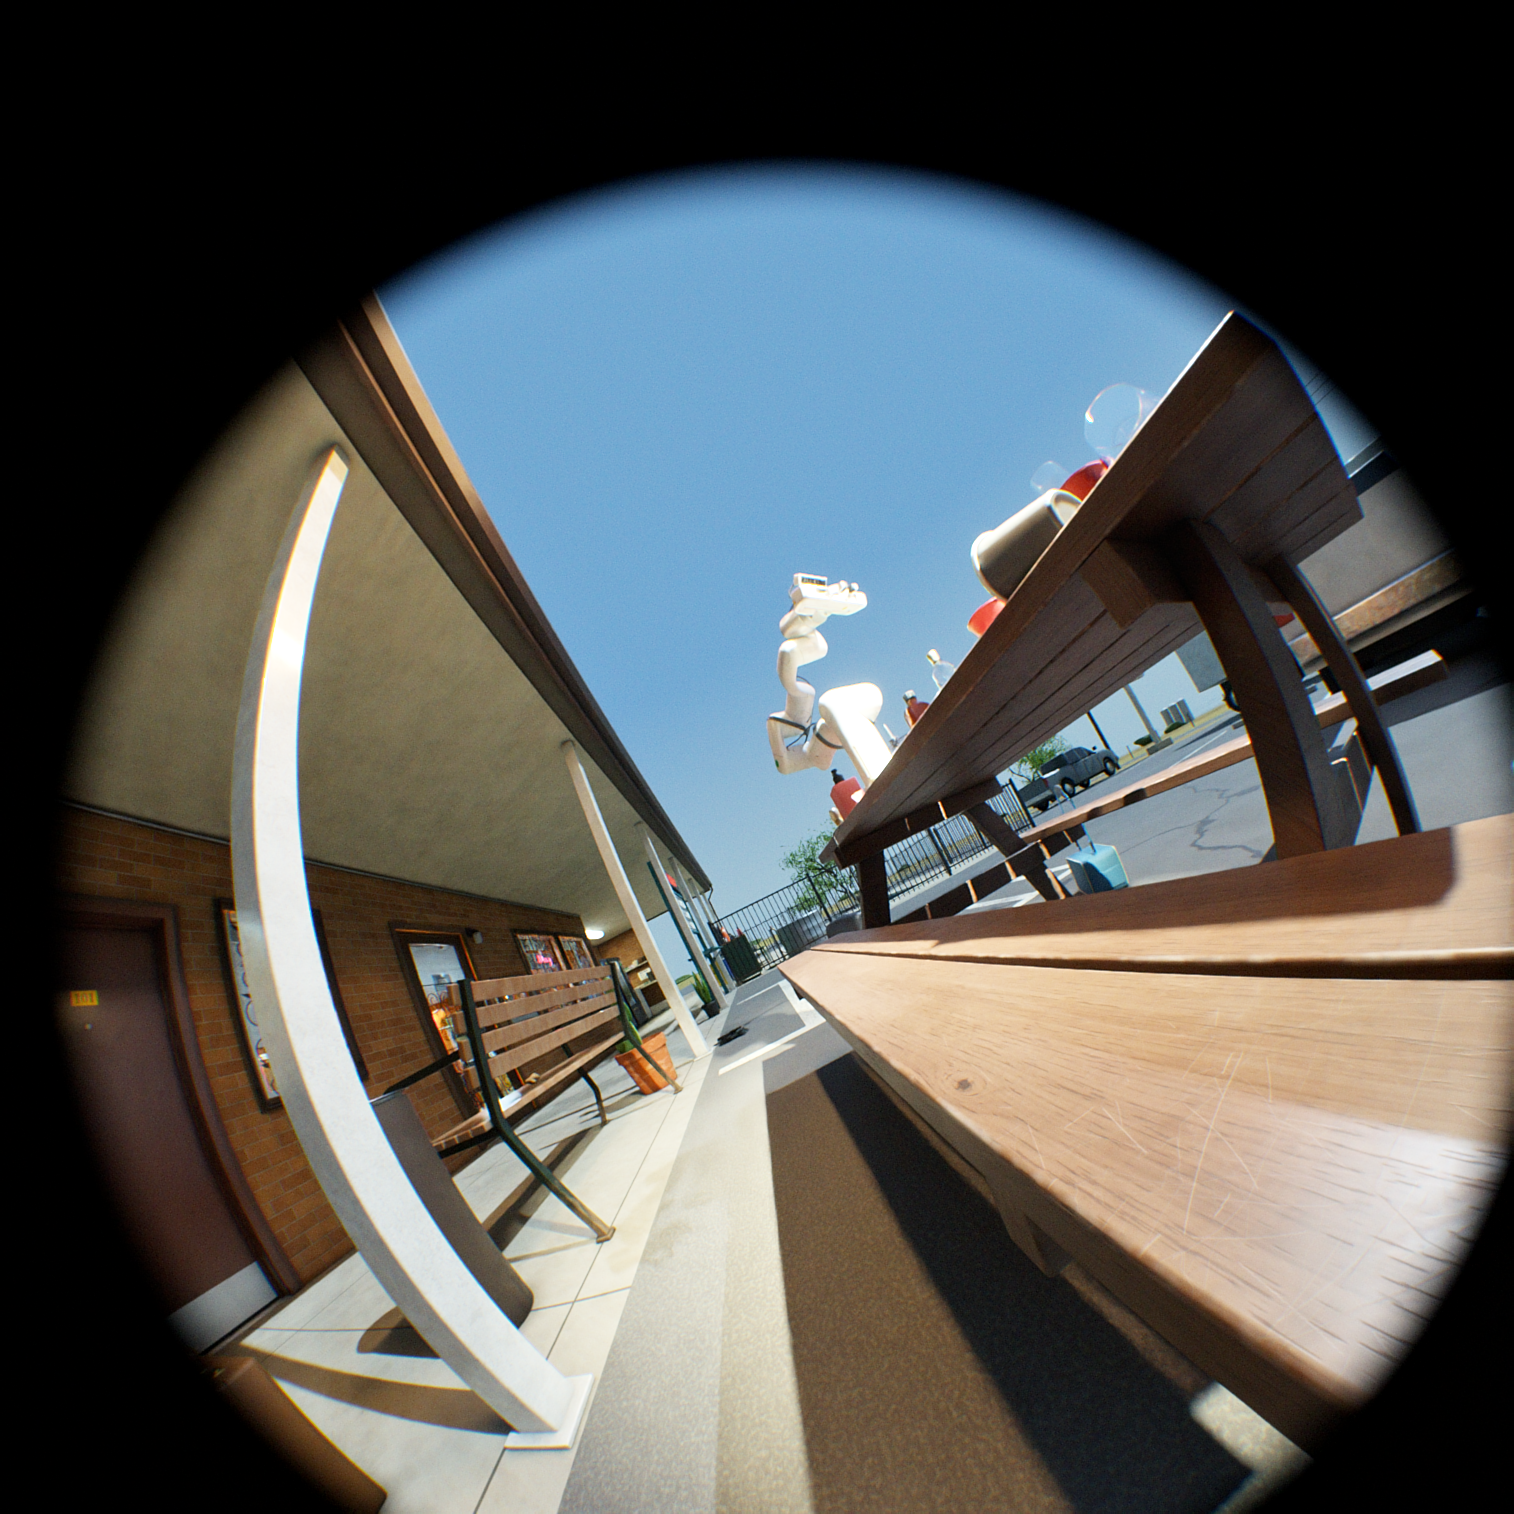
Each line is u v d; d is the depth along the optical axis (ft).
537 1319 1.743
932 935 1.804
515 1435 0.787
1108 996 0.532
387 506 2.086
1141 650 1.610
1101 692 2.314
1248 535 0.590
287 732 1.152
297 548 1.018
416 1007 8.143
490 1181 5.279
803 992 2.247
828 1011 1.441
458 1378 1.144
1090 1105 0.356
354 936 6.798
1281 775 0.525
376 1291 2.148
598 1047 5.499
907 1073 0.683
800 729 3.891
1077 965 0.739
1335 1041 0.177
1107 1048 0.425
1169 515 0.516
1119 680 2.142
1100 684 2.056
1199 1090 0.268
